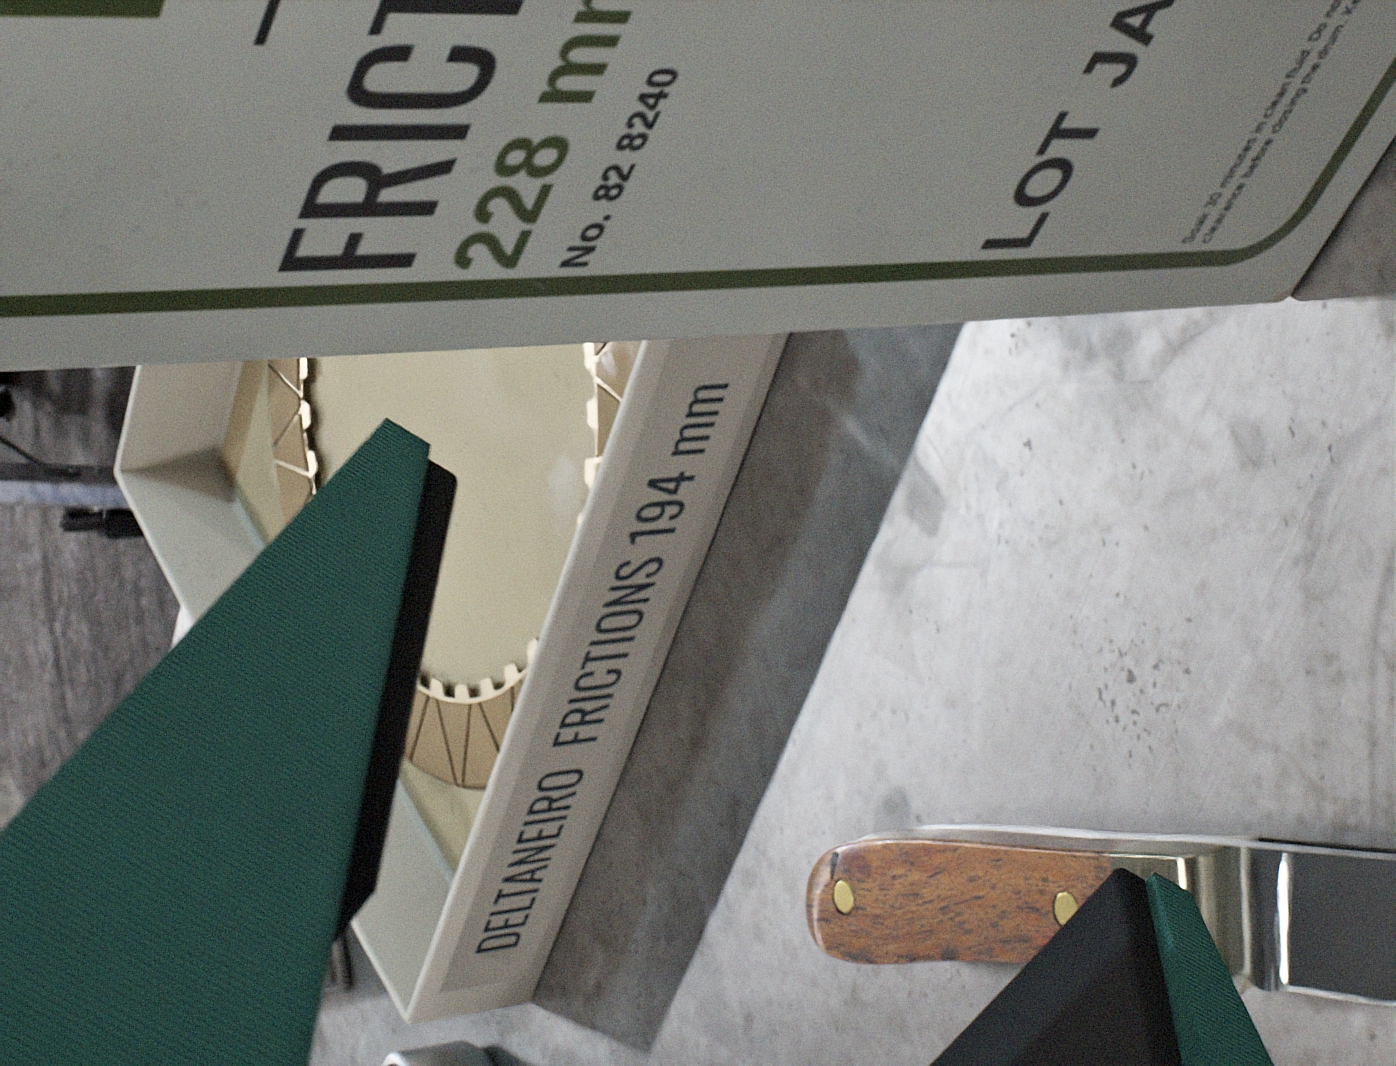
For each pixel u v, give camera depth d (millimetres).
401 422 663
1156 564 433
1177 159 364
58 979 74
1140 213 370
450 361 640
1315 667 400
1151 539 434
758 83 317
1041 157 350
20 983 73
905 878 465
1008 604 467
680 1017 563
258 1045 77
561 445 595
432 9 287
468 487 633
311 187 299
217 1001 77
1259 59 355
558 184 315
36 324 297
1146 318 435
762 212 335
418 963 620
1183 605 427
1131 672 438
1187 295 391
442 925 587
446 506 117
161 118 282
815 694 519
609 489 527
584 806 582
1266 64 356
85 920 77
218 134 287
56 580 3543
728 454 536
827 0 311
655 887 571
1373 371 390
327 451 701
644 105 311
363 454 115
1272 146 372
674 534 542
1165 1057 112
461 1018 652
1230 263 389
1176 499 429
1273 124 368
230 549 739
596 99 307
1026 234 362
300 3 278
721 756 548
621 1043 584
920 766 490
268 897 84
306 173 297
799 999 524
